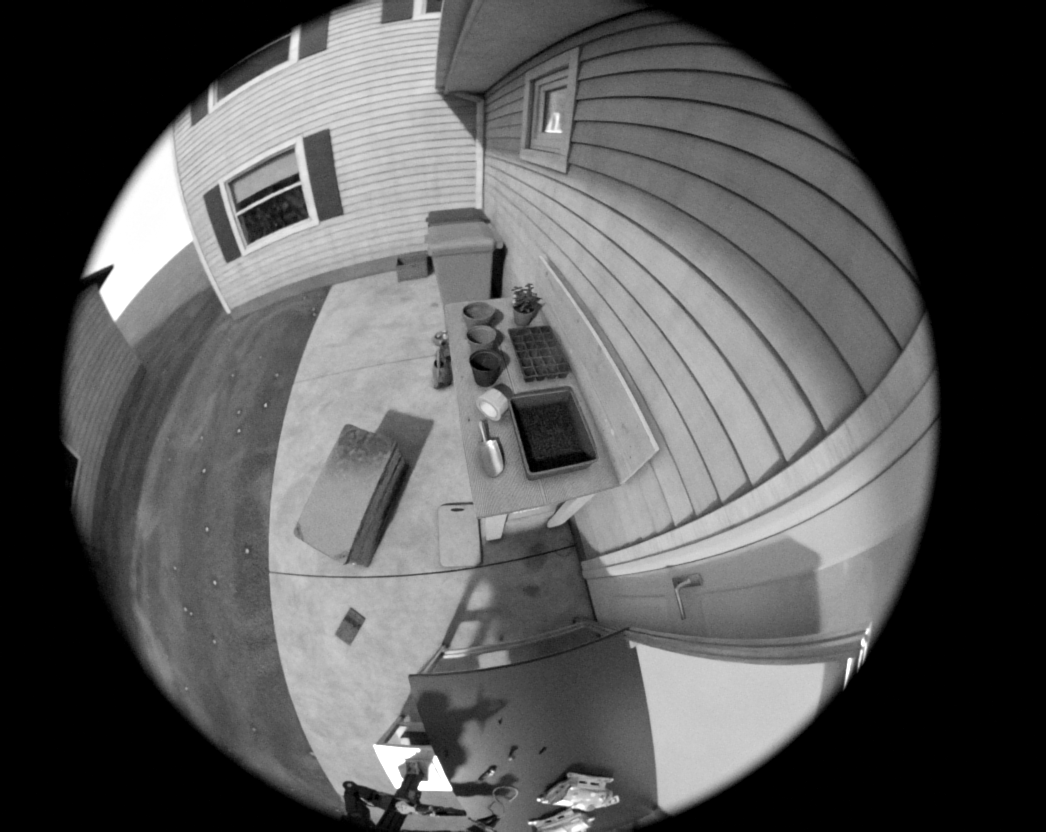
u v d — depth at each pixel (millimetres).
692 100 206
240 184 1486
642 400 864
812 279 209
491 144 1875
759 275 332
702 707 294
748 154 197
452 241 1905
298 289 3170
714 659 318
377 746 499
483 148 2230
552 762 414
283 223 3635
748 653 232
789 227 211
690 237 477
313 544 1217
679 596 588
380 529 1602
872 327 106
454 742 487
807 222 162
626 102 390
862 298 112
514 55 564
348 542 1255
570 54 371
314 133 1422
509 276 2282
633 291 774
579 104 581
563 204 1036
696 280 515
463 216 2301
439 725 537
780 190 181
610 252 838
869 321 110
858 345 145
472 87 1313
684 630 591
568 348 1270
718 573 504
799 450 304
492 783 333
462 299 2413
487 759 434
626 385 877
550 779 341
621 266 801
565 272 1228
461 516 1696
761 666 197
